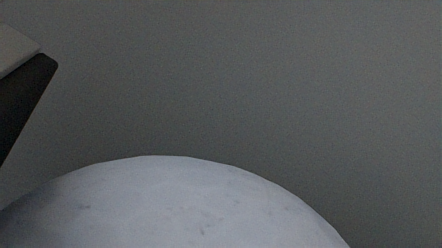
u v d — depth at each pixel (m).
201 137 0.087
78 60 0.081
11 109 0.054
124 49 0.081
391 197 0.094
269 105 0.087
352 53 0.087
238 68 0.085
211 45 0.083
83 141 0.084
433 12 0.087
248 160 0.089
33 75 0.062
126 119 0.084
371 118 0.090
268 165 0.090
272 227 0.061
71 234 0.056
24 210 0.061
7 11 0.078
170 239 0.056
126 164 0.065
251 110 0.087
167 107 0.085
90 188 0.061
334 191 0.092
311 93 0.087
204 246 0.057
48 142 0.083
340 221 0.094
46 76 0.065
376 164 0.092
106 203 0.059
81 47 0.081
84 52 0.081
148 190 0.060
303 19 0.084
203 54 0.083
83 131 0.084
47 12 0.079
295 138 0.089
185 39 0.082
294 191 0.091
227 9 0.082
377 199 0.094
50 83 0.081
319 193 0.092
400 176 0.093
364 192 0.093
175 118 0.085
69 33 0.080
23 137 0.083
